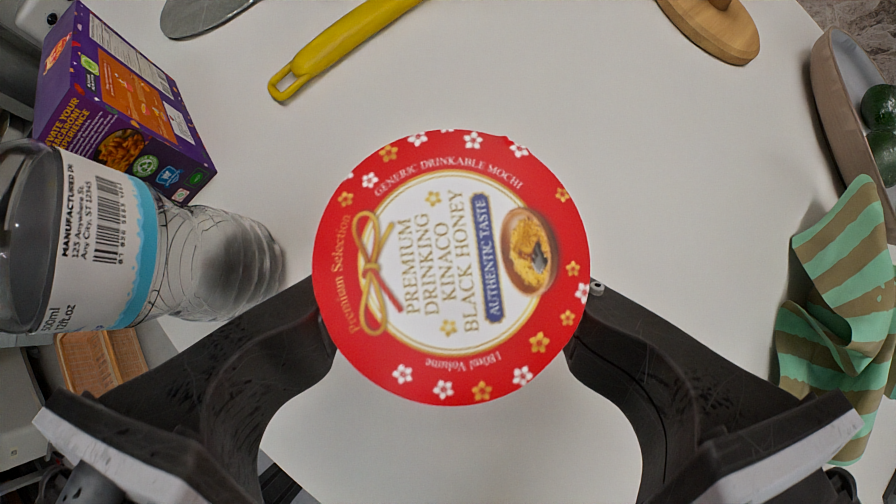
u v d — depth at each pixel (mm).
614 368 75
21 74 383
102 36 106
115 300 73
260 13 213
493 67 202
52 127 73
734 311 184
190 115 204
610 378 76
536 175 82
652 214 192
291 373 76
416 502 176
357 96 201
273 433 181
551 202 81
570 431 180
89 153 102
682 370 56
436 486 177
